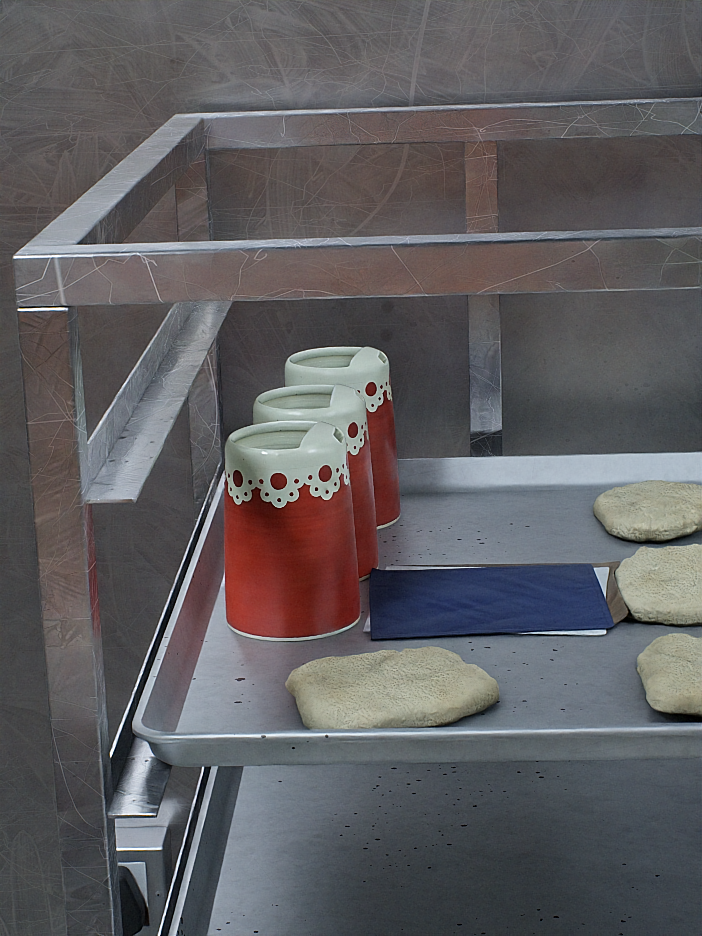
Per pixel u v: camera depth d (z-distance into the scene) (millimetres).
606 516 1449
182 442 1668
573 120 1517
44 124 1603
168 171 1323
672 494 1464
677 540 1426
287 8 1571
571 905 1269
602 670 1196
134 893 1712
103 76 1591
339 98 1588
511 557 1403
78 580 997
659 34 1566
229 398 1656
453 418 1653
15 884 1781
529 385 1644
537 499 1533
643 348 1632
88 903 1044
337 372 1441
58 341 965
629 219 1605
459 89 1583
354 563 1279
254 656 1238
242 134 1529
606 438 1653
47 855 1772
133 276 956
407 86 1584
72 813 1031
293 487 1238
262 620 1260
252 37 1578
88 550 998
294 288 954
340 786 1449
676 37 1566
